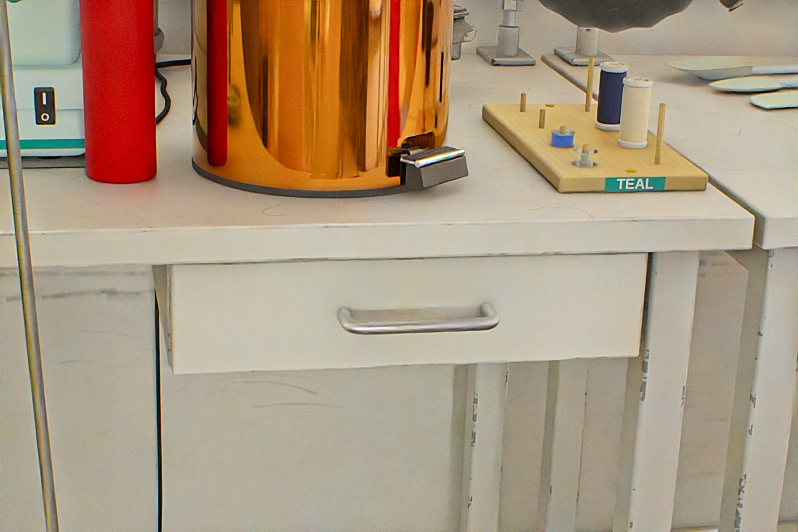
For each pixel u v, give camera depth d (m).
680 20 1.904
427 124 1.257
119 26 1.198
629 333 1.277
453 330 1.203
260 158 1.226
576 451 1.951
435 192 1.263
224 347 1.206
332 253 1.180
